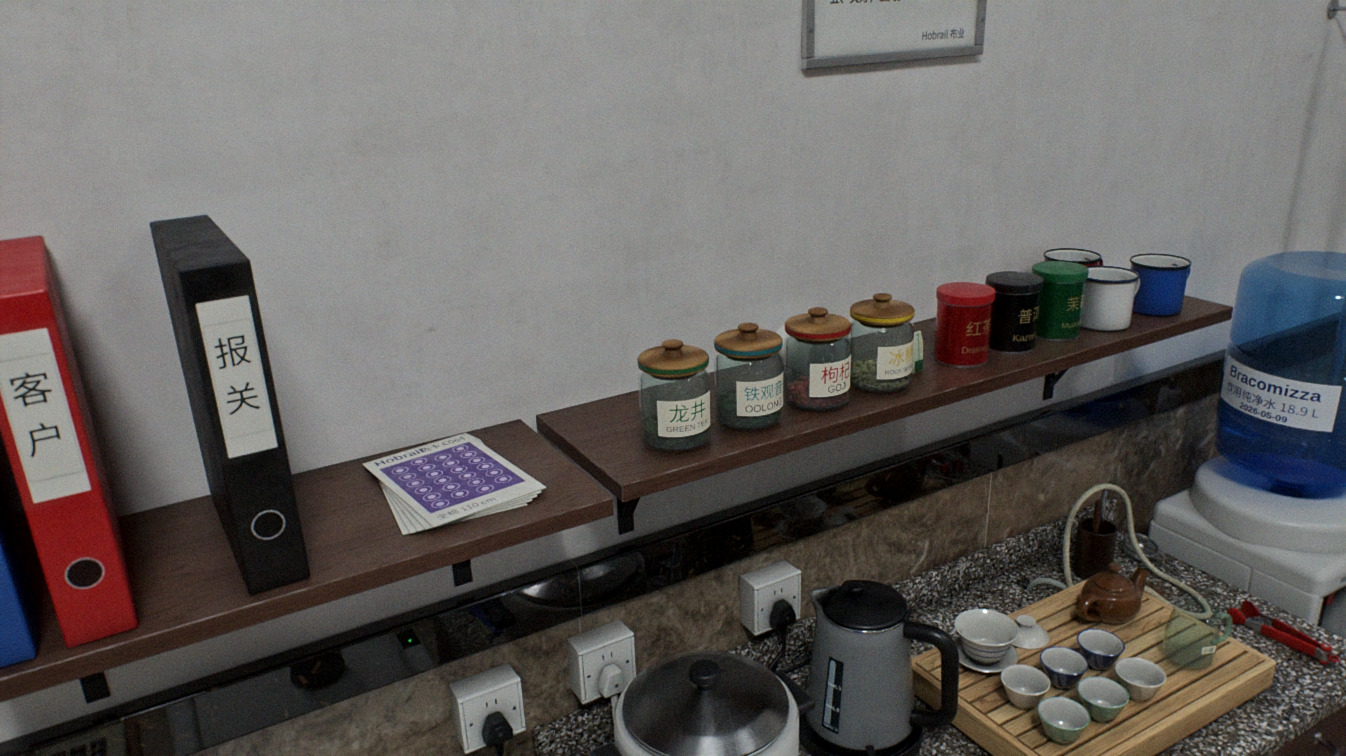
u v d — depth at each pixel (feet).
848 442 5.200
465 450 3.829
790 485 5.081
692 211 4.303
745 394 3.892
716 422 4.059
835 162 4.615
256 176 3.387
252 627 3.855
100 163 3.147
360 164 3.547
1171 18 5.493
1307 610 5.507
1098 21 5.212
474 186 3.782
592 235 4.094
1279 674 5.039
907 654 4.475
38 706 3.540
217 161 3.313
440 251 3.790
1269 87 6.135
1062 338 4.810
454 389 3.987
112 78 3.096
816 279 4.765
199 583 3.054
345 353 3.722
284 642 3.940
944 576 5.703
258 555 2.950
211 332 2.698
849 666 4.402
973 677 4.830
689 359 3.739
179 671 3.761
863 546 5.401
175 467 3.535
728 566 4.940
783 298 4.698
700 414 3.774
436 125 3.642
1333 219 6.967
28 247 2.924
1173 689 4.699
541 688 4.574
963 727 4.675
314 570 3.101
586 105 3.913
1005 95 5.033
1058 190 5.443
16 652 2.691
